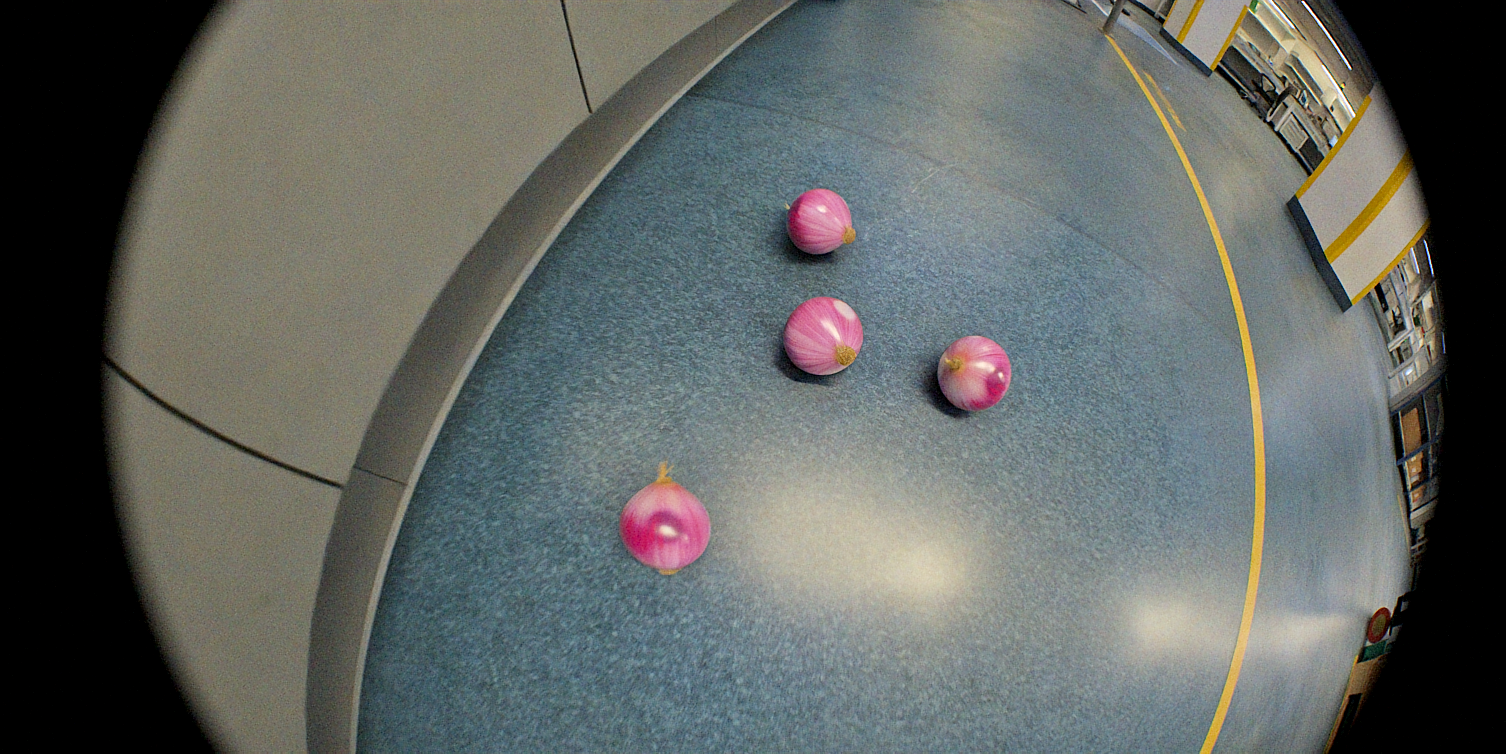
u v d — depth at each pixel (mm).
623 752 278
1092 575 355
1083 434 417
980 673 320
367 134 148
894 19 803
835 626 339
